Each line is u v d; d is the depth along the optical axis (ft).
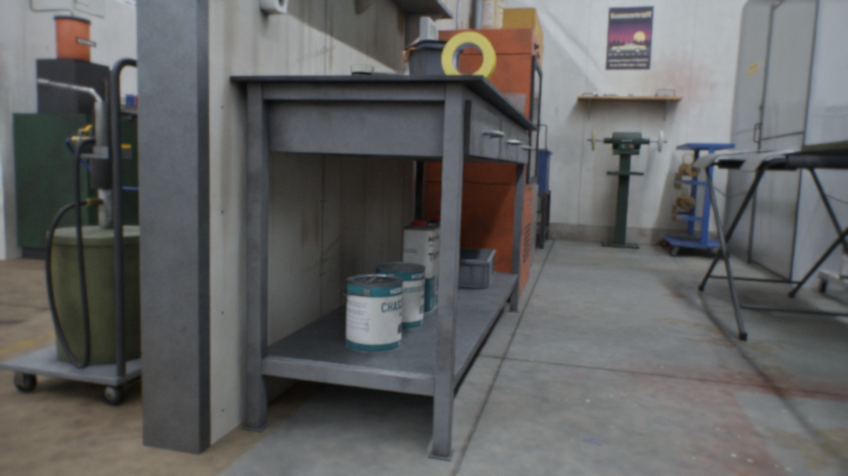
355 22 7.408
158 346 4.764
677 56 19.280
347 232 7.558
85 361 5.414
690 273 14.408
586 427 5.525
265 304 5.195
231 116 4.941
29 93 13.493
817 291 12.640
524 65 10.073
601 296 11.386
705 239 16.958
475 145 4.936
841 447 5.290
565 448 5.093
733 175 18.462
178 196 4.593
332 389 6.244
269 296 5.730
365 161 8.032
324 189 6.808
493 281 9.114
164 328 4.734
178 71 4.494
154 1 4.489
